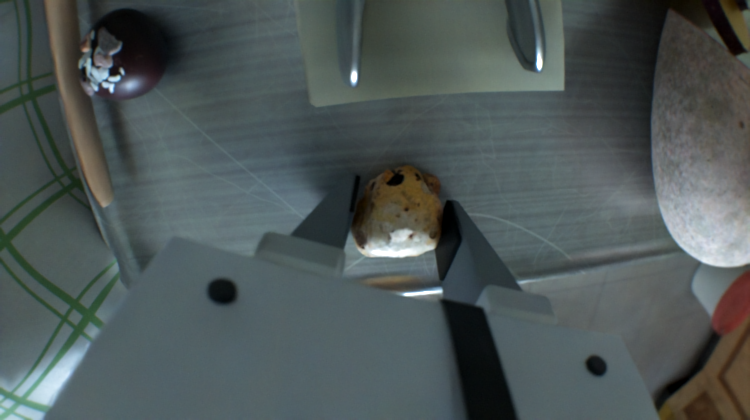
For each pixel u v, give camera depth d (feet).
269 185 0.559
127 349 0.183
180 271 0.248
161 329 0.203
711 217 0.364
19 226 0.451
